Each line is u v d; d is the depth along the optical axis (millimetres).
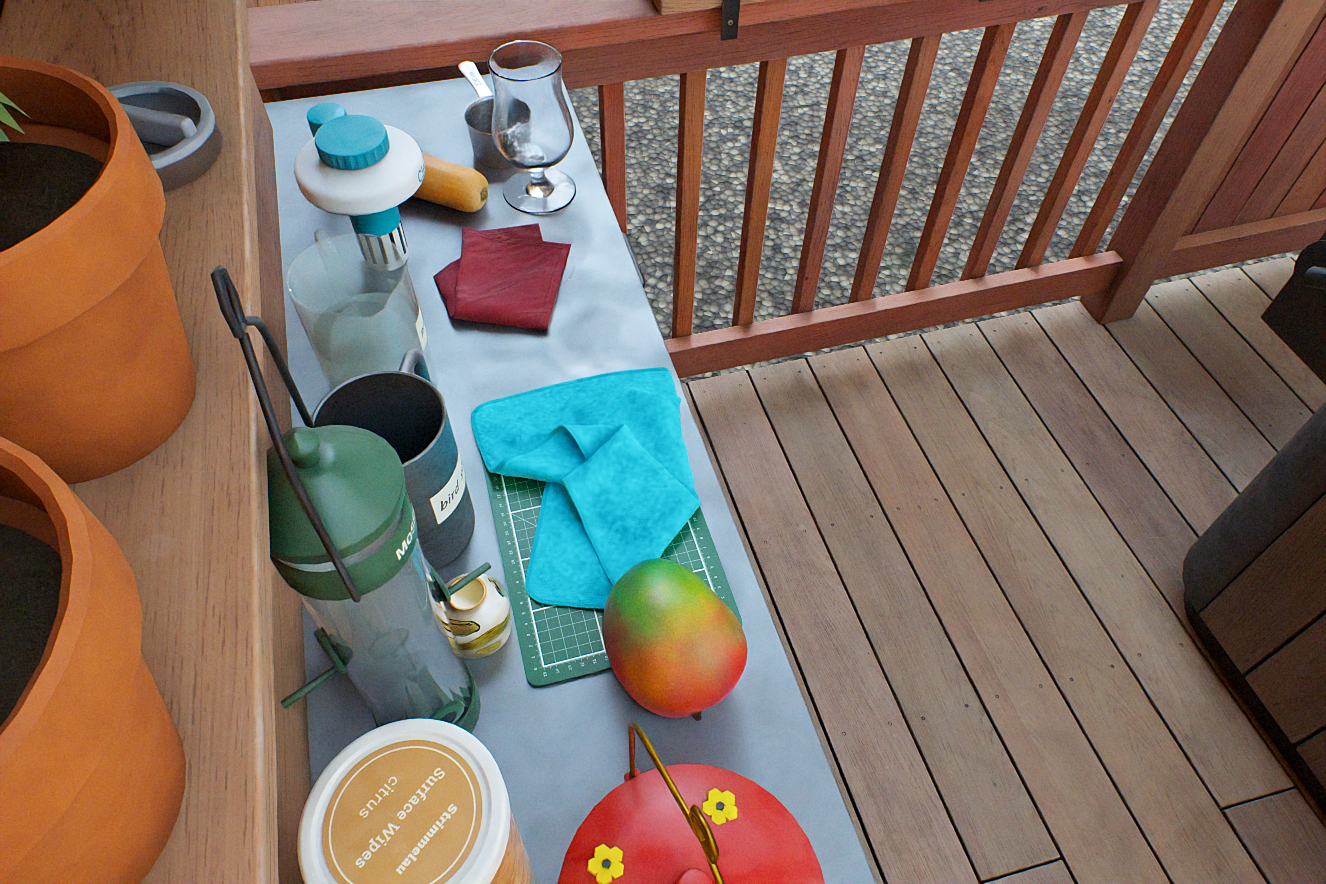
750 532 1849
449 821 474
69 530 253
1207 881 1478
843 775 1568
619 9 1274
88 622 242
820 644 1706
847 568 1804
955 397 2073
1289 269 2340
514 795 676
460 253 1029
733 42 1394
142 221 364
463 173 1040
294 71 1198
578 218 1069
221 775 349
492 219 1065
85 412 391
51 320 340
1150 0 1601
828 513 1880
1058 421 2035
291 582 487
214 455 438
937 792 1564
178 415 443
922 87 1605
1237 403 2074
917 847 1497
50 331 342
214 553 406
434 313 972
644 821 613
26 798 228
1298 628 1469
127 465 432
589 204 1084
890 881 1466
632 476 825
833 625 1729
